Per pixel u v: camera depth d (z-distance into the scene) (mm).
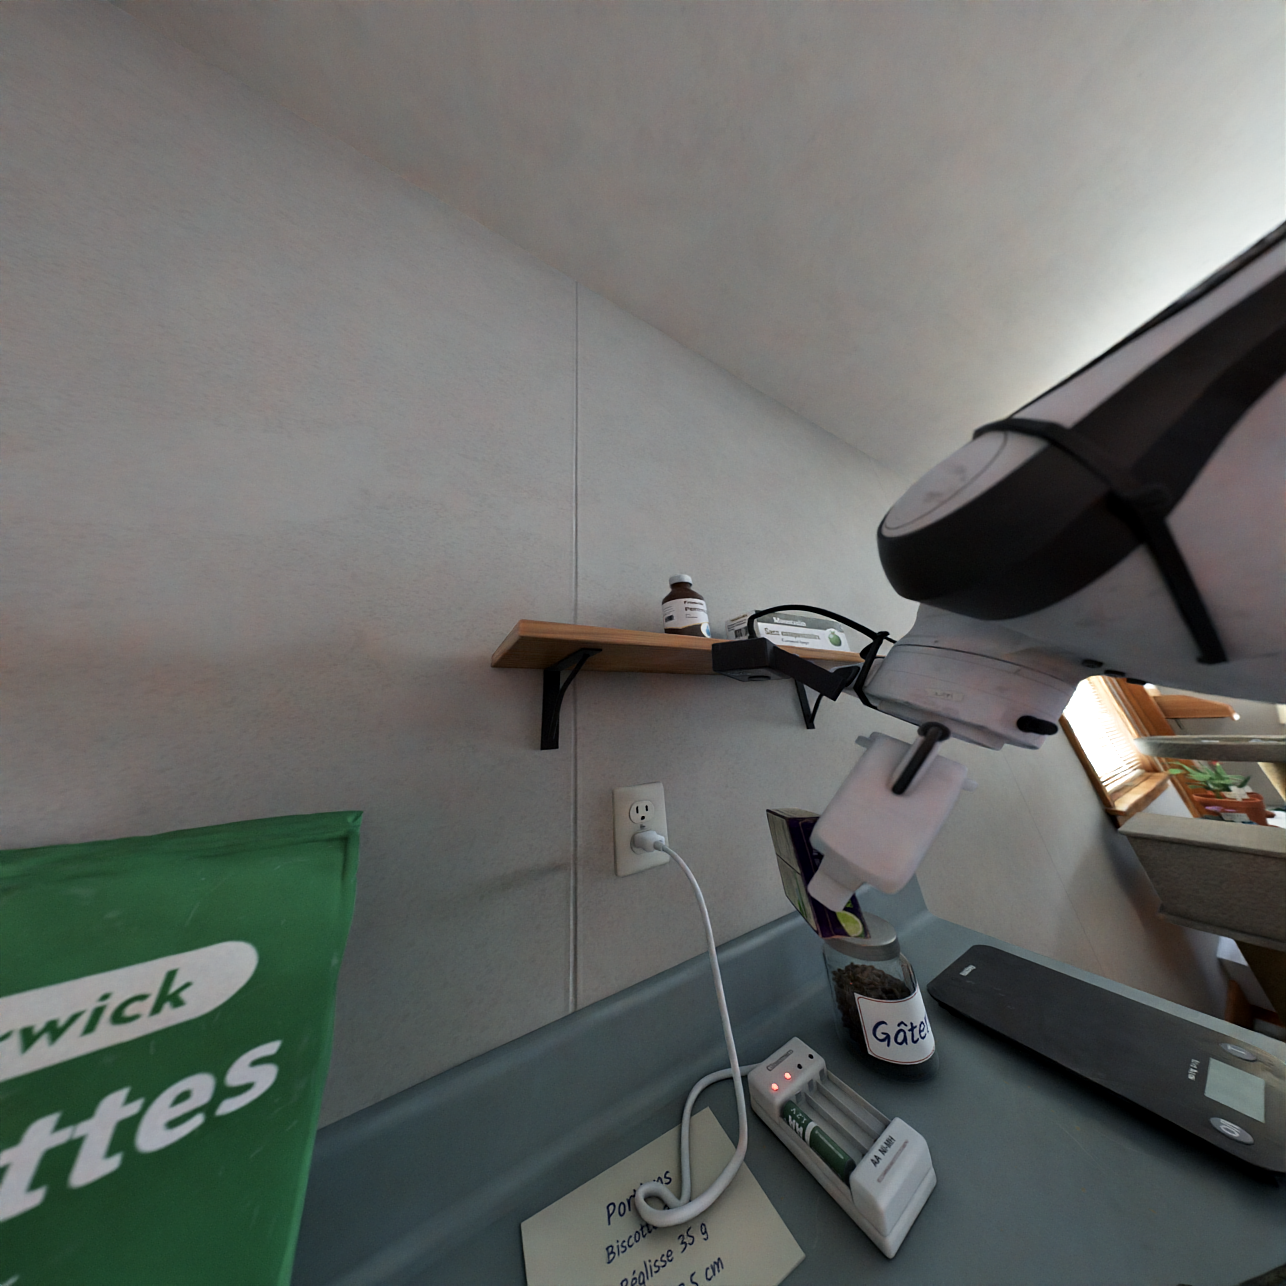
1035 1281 200
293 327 443
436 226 657
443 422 498
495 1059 278
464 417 519
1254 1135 248
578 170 666
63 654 259
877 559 1066
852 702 718
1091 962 778
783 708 611
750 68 570
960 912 631
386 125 607
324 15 512
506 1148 259
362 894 285
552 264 799
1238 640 109
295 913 173
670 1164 259
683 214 731
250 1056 145
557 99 590
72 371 323
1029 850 836
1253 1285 193
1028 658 180
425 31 527
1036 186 715
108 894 151
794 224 753
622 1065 309
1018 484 105
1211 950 1165
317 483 387
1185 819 1086
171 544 310
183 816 257
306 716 310
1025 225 772
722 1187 242
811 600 792
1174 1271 201
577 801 391
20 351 311
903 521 140
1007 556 110
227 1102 137
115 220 390
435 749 346
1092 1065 301
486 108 595
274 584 335
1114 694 1883
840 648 580
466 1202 240
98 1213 115
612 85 579
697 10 522
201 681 287
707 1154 264
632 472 659
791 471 1009
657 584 579
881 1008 327
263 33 523
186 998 144
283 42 531
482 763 361
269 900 171
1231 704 2577
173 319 380
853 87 592
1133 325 989
